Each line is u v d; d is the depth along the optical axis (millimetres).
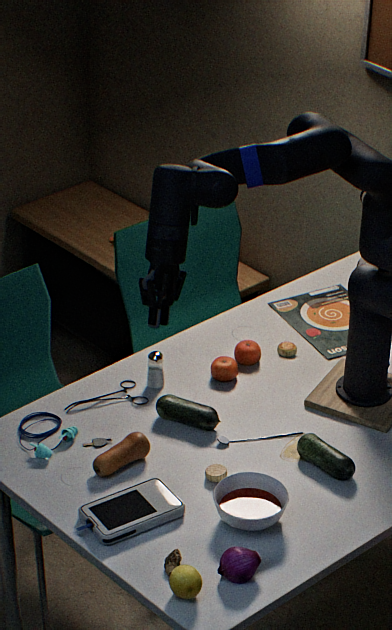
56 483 2825
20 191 4301
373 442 3005
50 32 4047
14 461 2870
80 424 2982
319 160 2603
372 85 3449
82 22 4116
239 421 3029
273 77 3685
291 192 3841
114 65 4141
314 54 3540
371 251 2840
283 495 2771
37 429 2959
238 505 2767
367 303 2919
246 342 3185
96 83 4244
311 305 3409
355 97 3509
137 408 3040
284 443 2980
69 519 2743
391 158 3519
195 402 2989
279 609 3646
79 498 2794
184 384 3121
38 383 3476
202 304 3770
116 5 4008
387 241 2816
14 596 3177
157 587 2613
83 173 4461
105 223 4247
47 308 3416
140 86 4098
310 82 3597
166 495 2779
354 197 3677
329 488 2874
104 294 4563
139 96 4123
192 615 2563
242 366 3191
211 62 3830
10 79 4033
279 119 3743
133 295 3604
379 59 3375
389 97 3428
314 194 3780
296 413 3066
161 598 2591
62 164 4373
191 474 2877
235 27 3698
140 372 3146
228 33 3729
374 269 2913
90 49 4190
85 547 2683
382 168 2674
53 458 2887
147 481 2812
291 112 3698
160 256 2528
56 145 4311
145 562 2663
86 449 2917
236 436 2987
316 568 2685
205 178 2496
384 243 2818
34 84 4112
